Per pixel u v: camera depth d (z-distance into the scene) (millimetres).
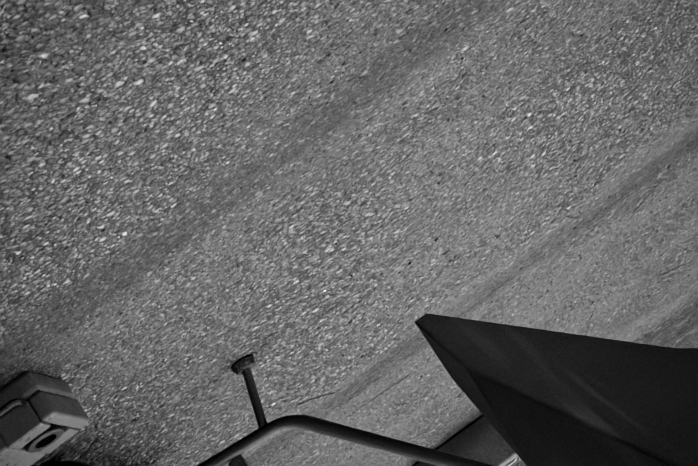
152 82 2135
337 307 3562
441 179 3235
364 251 3333
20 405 2705
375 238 3303
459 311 4290
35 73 1930
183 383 3355
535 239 4123
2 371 2685
